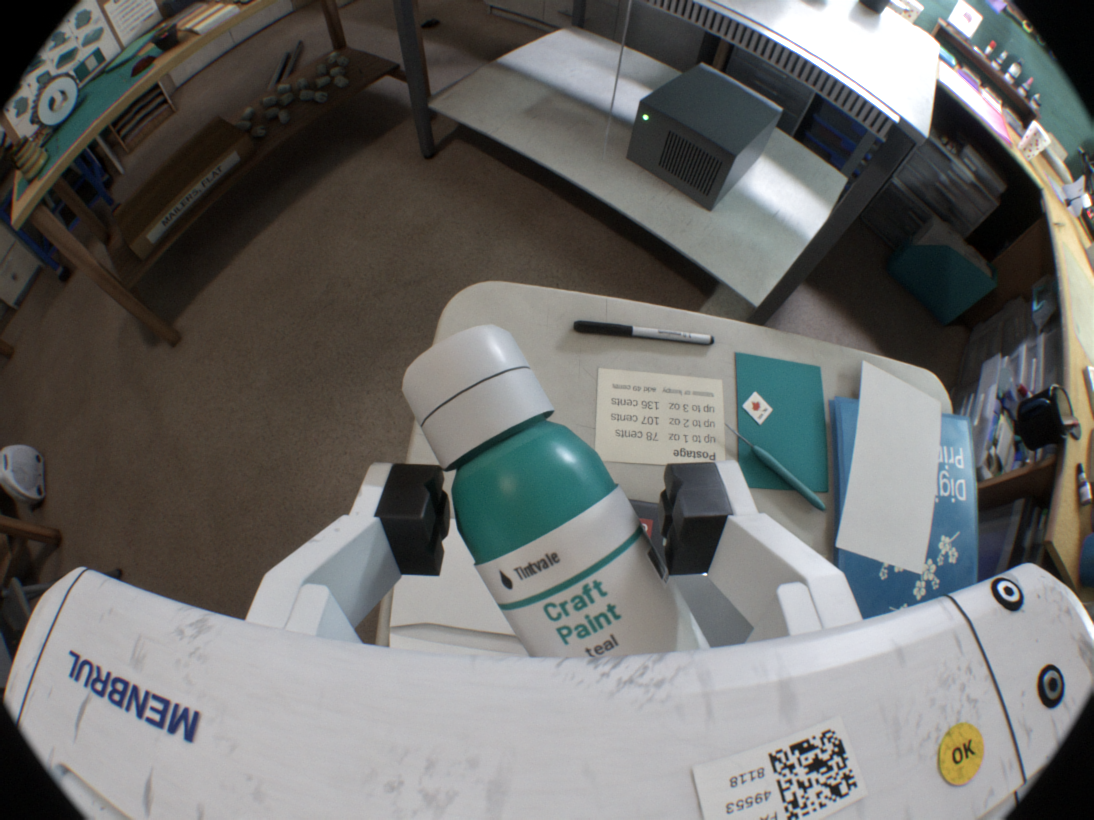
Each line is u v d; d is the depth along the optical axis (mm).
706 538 84
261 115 1238
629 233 1391
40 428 1089
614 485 96
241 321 1253
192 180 1068
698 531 83
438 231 1367
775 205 1182
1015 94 793
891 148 498
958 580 378
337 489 1115
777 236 1142
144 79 564
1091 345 503
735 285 1079
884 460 427
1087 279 584
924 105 467
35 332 1219
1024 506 521
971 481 416
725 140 965
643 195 1156
